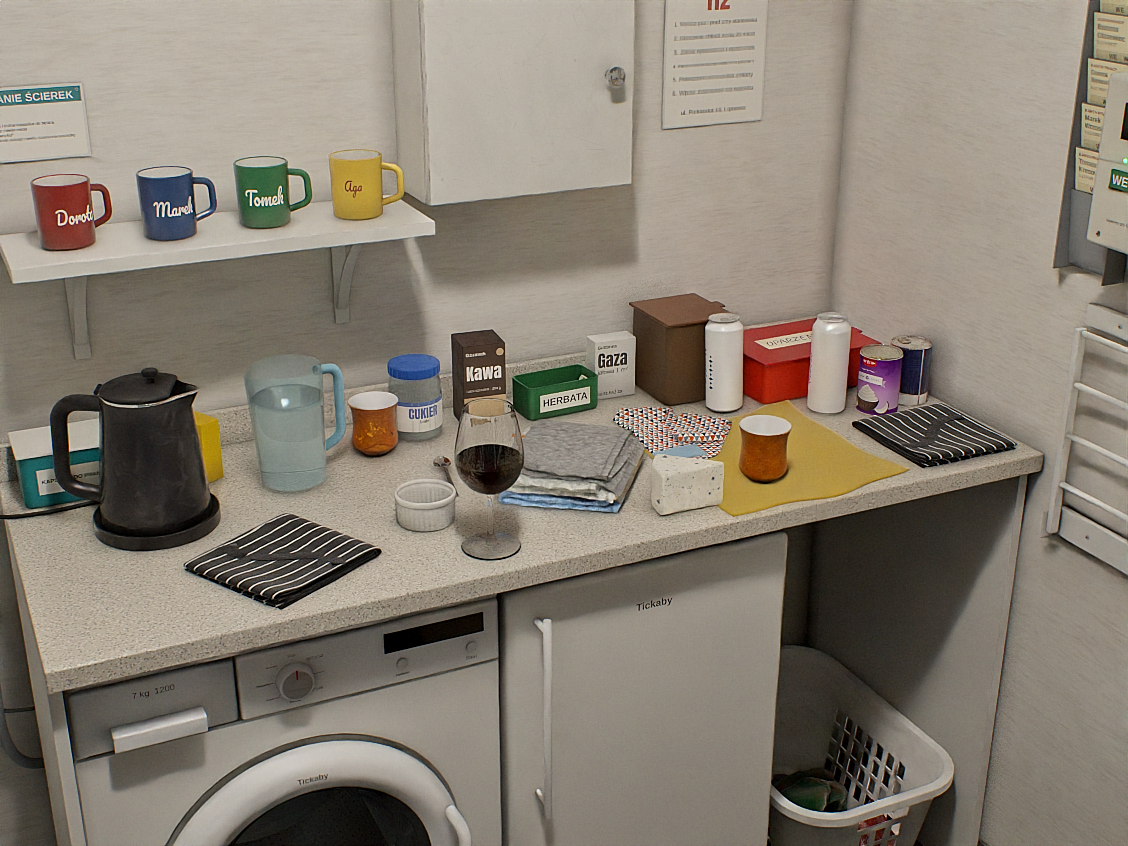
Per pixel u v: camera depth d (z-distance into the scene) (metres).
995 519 2.467
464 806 2.168
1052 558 2.387
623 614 2.147
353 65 2.277
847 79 2.682
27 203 2.140
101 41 2.106
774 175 2.688
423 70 2.179
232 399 2.385
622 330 2.664
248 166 2.192
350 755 2.003
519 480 2.154
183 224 2.098
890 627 2.801
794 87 2.640
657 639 2.192
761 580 2.241
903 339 2.559
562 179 2.334
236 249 2.092
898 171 2.589
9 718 2.412
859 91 2.655
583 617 2.116
